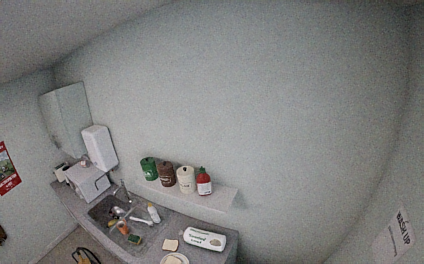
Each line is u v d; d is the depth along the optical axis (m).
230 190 0.981
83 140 1.355
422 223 0.192
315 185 0.771
